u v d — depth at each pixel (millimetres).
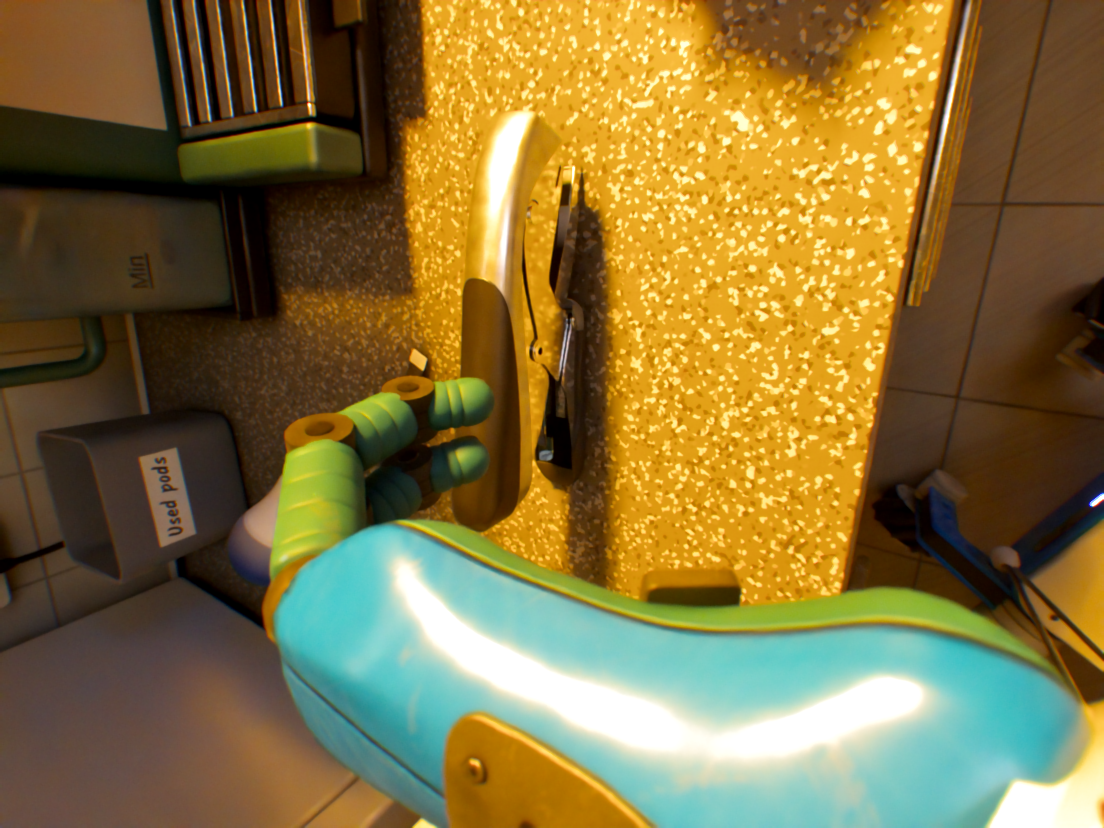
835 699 59
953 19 195
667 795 62
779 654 66
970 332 949
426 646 78
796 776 57
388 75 315
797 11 208
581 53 254
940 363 980
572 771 66
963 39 279
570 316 273
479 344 233
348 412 150
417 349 349
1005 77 859
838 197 214
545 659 74
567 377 276
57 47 295
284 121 292
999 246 905
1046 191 862
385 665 79
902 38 194
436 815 84
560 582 86
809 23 207
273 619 96
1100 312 808
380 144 313
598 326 279
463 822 76
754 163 226
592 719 69
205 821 340
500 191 224
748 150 227
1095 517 656
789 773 58
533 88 270
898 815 53
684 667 70
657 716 67
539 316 252
